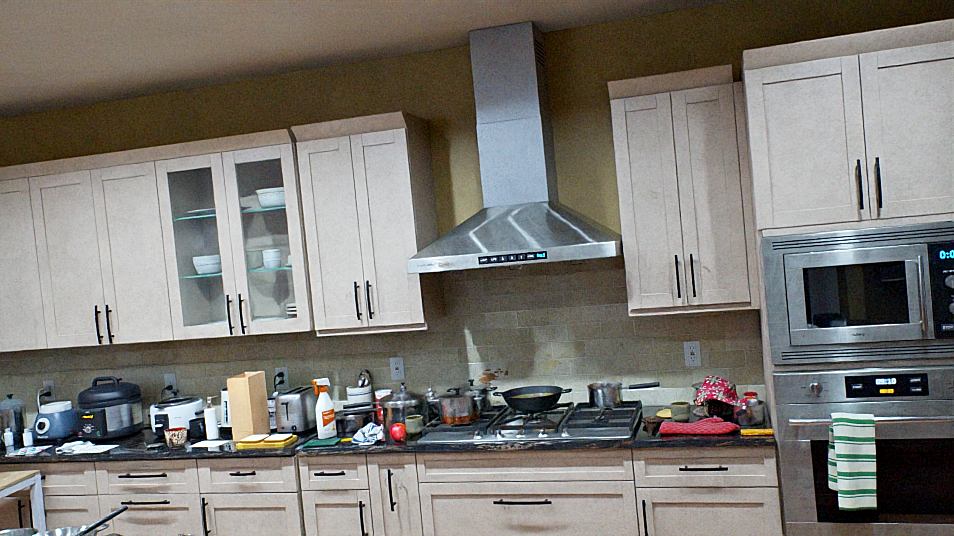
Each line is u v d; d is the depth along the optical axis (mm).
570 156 4007
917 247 3048
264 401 4181
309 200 4030
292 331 4095
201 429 4178
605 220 3979
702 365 3892
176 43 3601
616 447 3389
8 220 4522
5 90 4207
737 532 3314
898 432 3087
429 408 4149
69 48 3534
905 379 3070
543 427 3596
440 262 3686
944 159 3042
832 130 3136
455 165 4165
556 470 3497
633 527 3415
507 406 4049
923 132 3055
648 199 3606
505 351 4145
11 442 4508
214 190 4166
